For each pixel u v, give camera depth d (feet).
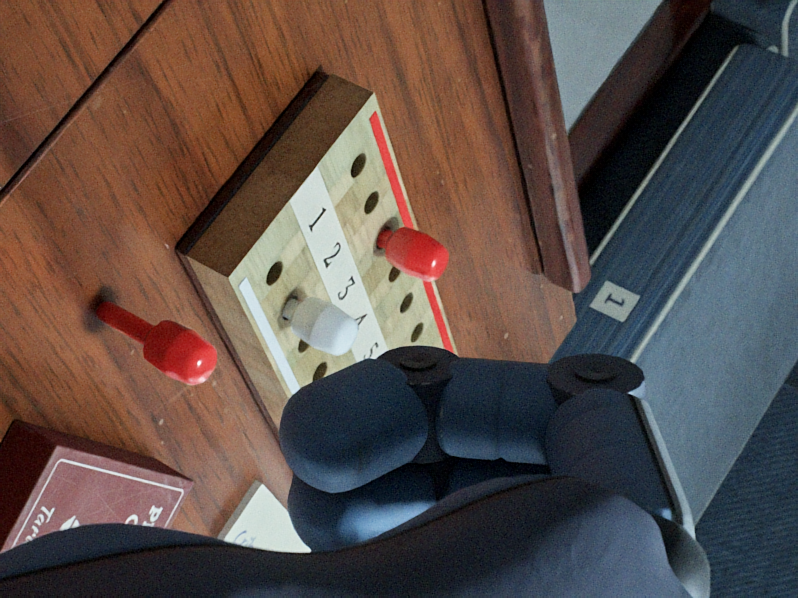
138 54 1.838
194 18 1.890
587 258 2.911
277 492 2.517
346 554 0.625
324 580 0.604
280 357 2.182
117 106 1.846
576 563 0.633
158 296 2.058
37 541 0.593
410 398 0.785
